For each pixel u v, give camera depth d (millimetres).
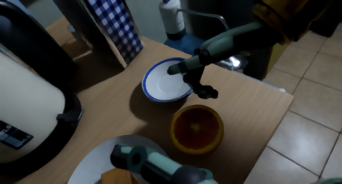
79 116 287
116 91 357
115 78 382
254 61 1203
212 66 331
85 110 348
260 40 191
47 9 495
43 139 285
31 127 266
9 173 280
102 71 408
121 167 99
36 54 359
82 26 343
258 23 189
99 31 313
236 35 199
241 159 226
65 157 295
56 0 315
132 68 387
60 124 306
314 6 166
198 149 210
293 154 990
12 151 262
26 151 274
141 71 374
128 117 311
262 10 182
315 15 176
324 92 1151
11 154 265
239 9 1004
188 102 297
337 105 1084
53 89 317
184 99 281
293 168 952
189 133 227
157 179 81
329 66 1250
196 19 1005
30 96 265
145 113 307
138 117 306
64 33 524
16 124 250
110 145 272
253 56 1178
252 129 244
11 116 244
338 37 1375
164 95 298
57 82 337
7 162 276
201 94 231
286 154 999
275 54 1158
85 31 354
